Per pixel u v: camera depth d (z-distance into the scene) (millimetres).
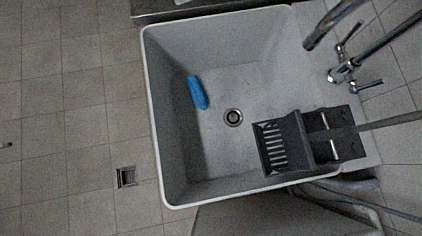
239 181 649
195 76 851
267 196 1161
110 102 1445
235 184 612
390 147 499
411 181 462
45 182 1318
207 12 609
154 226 1278
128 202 1304
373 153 525
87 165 1347
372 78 513
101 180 1329
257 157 822
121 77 1486
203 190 618
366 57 448
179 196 579
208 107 862
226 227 773
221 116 855
